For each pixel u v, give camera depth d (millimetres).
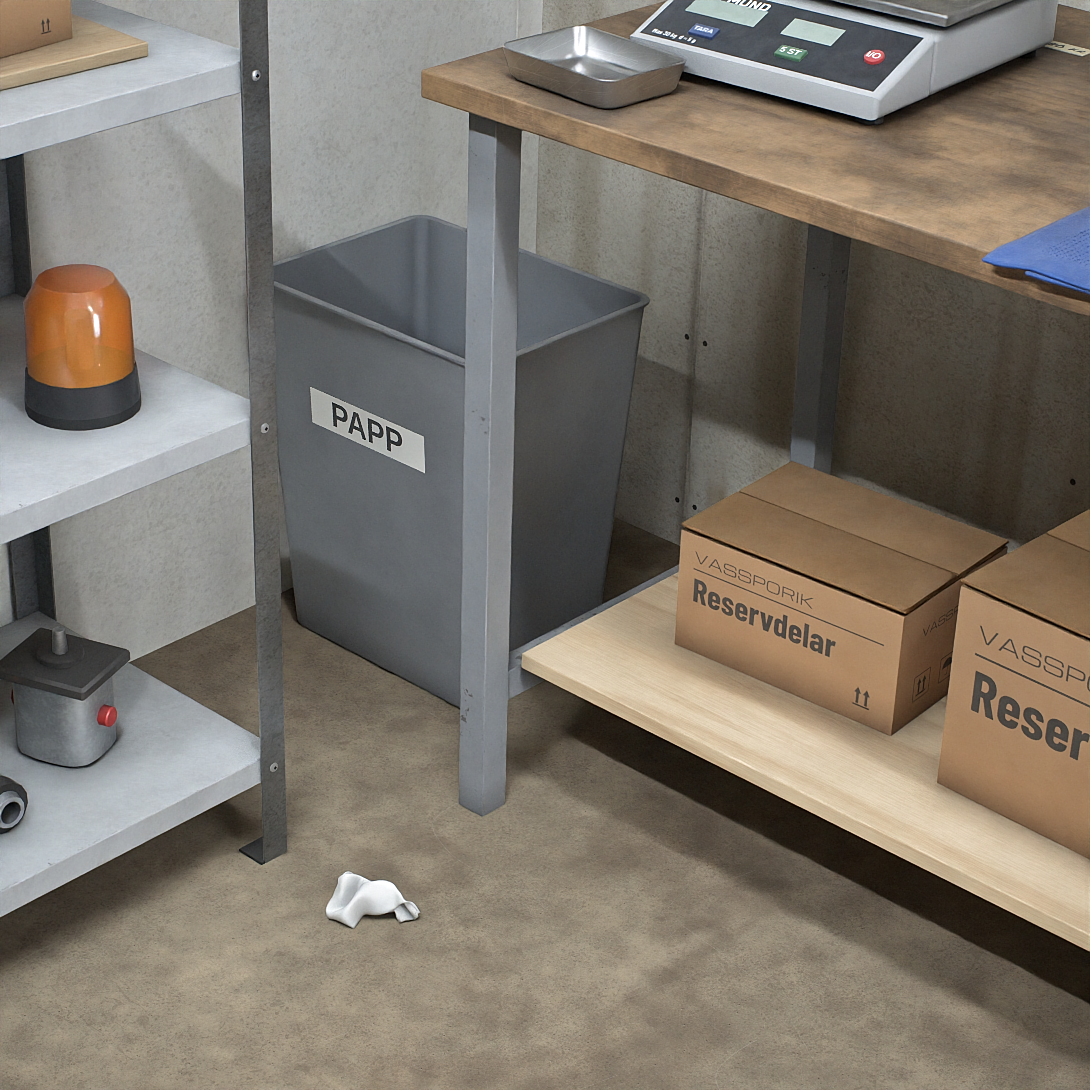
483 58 2585
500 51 2608
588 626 2959
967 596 2568
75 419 2553
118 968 2681
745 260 3310
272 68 3077
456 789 3006
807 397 3206
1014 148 2383
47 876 2606
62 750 2752
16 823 2647
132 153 2956
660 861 2886
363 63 3190
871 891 2846
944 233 2175
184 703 2894
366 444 3082
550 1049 2584
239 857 2868
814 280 3134
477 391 2710
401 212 3338
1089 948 2457
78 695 2697
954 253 2167
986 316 3073
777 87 2461
